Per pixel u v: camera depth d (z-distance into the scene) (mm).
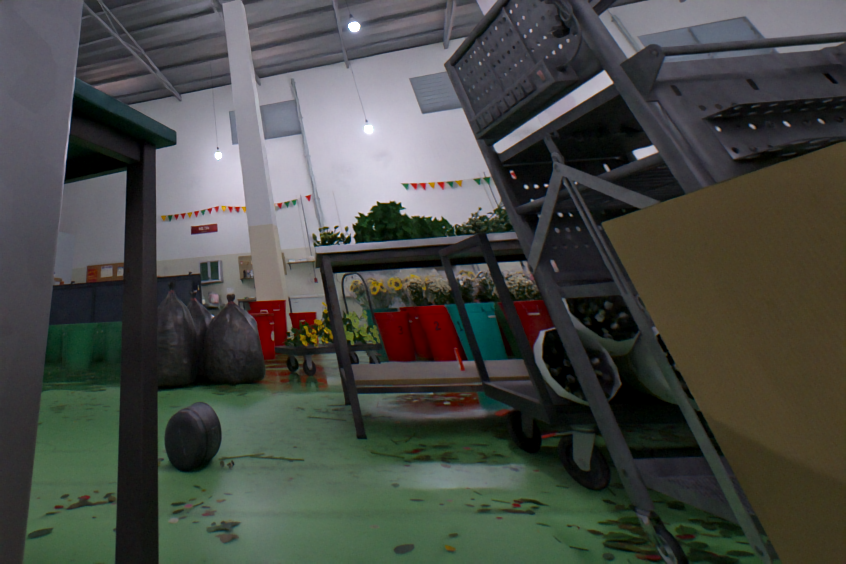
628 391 1592
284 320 6821
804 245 329
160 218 14693
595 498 1322
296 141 14388
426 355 5170
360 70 14839
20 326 99
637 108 917
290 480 1587
